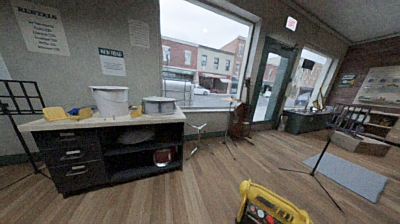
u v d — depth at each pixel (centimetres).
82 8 98.6
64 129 70.3
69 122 70.0
